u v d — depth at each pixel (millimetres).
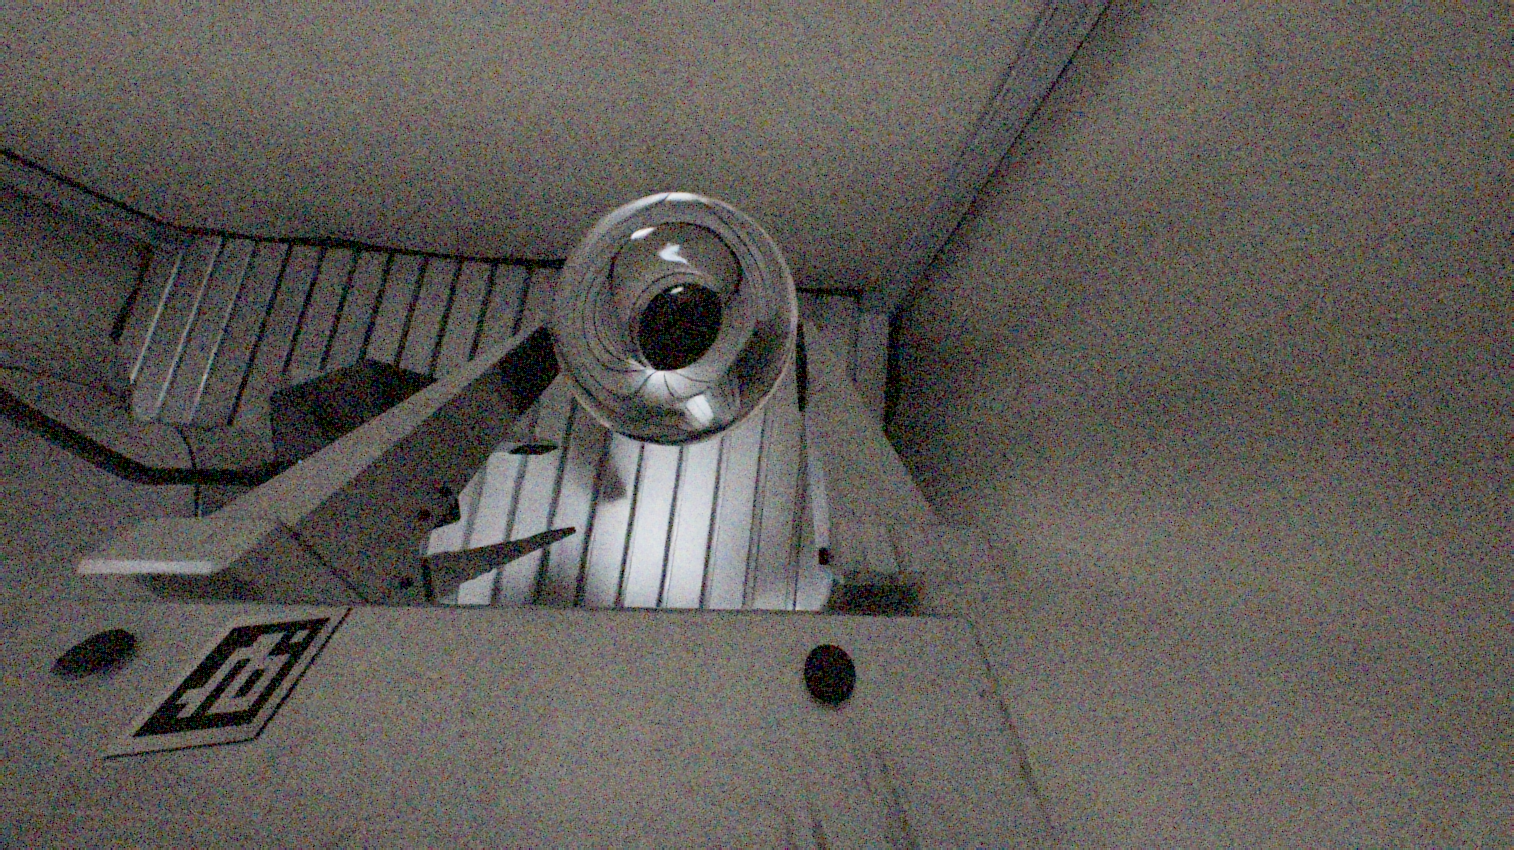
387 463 99
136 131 356
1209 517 115
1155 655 127
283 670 52
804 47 225
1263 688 100
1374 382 87
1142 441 139
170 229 488
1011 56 209
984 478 235
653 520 428
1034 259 222
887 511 78
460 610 58
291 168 372
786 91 250
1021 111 219
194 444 158
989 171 258
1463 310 78
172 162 389
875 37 216
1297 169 103
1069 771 160
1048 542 184
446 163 347
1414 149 84
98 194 452
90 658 53
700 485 433
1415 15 89
